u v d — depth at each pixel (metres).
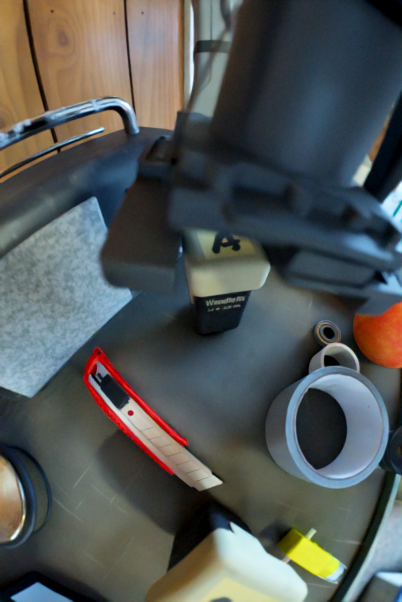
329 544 0.091
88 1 0.099
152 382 0.183
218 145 0.051
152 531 0.107
